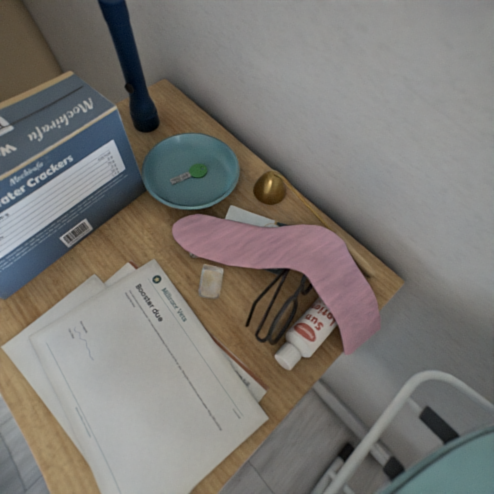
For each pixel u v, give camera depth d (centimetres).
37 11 85.3
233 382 31.9
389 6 24.1
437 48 23.4
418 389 55.4
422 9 23.0
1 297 34.0
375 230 39.3
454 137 25.9
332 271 33.5
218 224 38.2
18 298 34.9
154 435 29.6
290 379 32.6
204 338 33.7
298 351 31.3
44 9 80.5
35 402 30.7
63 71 102.5
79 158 30.7
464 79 23.3
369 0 24.8
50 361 32.0
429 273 36.9
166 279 36.3
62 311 34.3
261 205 41.8
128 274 36.7
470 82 23.2
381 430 25.2
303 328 31.9
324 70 31.0
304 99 35.1
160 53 51.8
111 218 39.8
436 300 38.8
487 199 27.0
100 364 32.1
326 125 35.0
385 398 68.6
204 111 49.0
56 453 29.0
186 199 41.0
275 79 36.5
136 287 35.8
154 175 41.7
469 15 21.7
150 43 52.2
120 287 35.7
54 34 86.5
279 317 31.3
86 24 67.0
